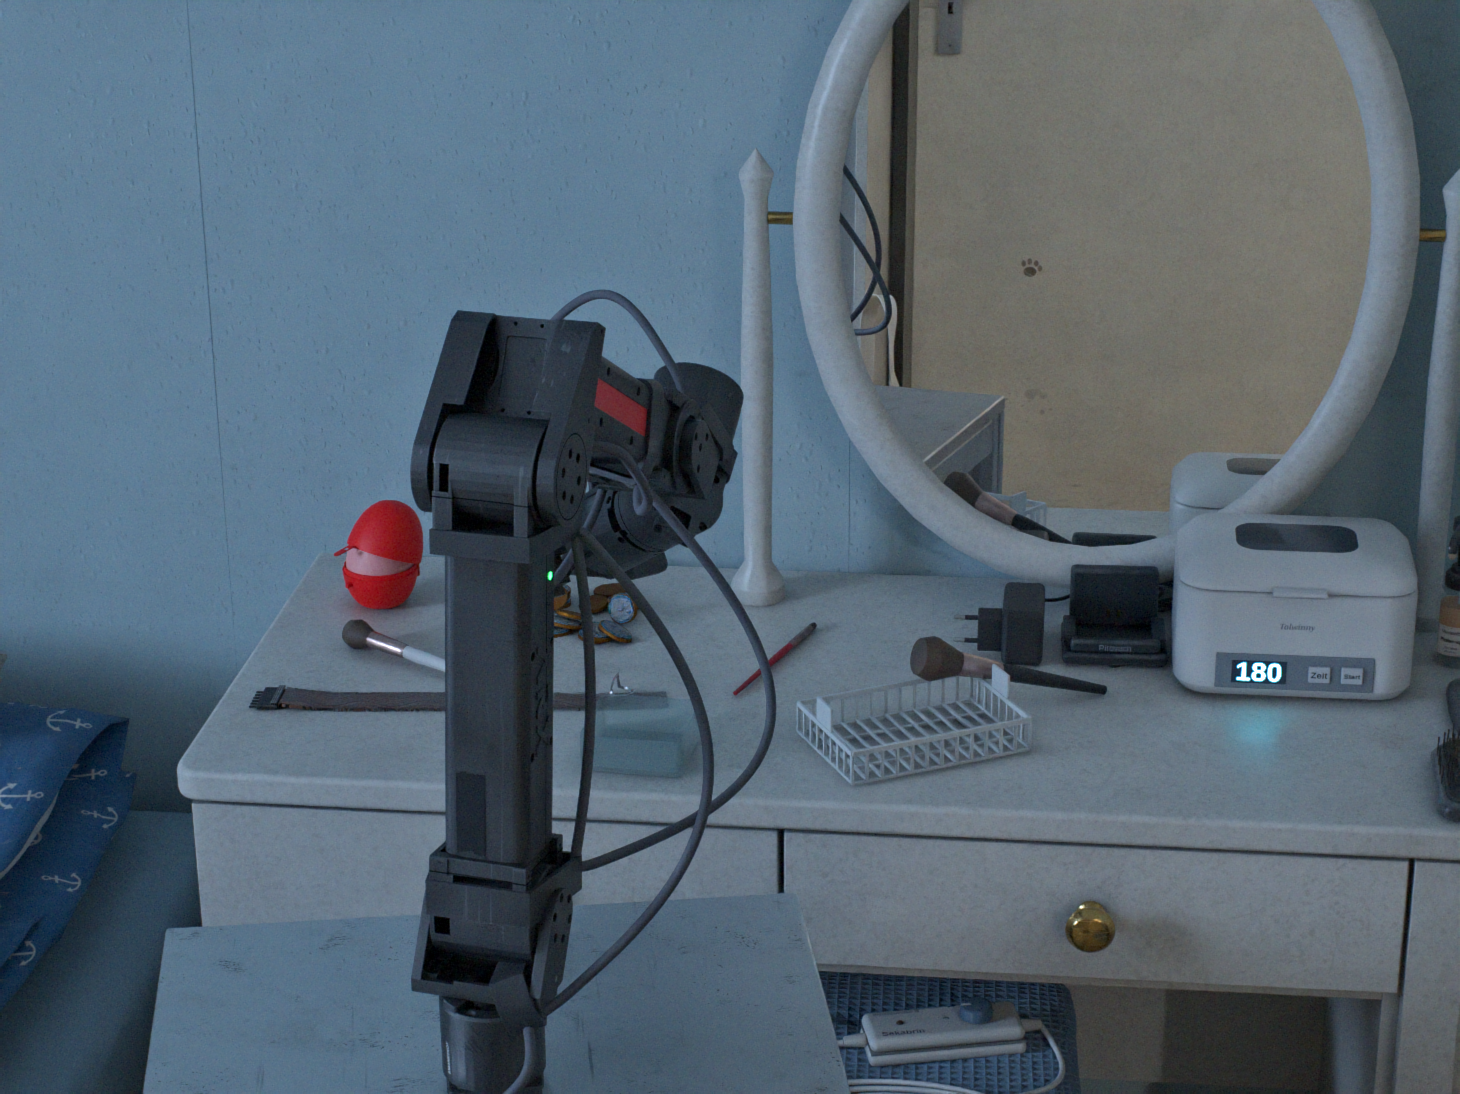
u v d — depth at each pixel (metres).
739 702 2.198
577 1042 1.779
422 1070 1.750
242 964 1.868
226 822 2.111
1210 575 2.163
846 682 2.230
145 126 2.383
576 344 1.642
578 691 2.218
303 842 2.110
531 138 2.348
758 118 2.320
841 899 2.075
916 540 2.436
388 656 2.281
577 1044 1.776
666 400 1.845
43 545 2.533
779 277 2.366
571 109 2.336
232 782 2.093
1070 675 2.239
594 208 2.363
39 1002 2.249
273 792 2.092
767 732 1.830
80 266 2.434
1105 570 2.278
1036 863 2.047
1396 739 2.129
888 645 2.294
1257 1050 2.536
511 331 1.670
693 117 2.326
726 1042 1.777
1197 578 2.165
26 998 2.254
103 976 2.291
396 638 2.314
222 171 2.389
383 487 2.475
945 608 2.362
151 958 2.338
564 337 1.646
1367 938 2.038
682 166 2.342
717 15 2.294
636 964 1.865
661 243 2.368
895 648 2.289
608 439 1.746
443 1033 1.713
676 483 1.864
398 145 2.363
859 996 2.361
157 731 2.587
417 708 2.192
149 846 2.487
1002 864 2.050
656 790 2.063
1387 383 2.339
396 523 2.343
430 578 2.429
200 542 2.515
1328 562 2.162
